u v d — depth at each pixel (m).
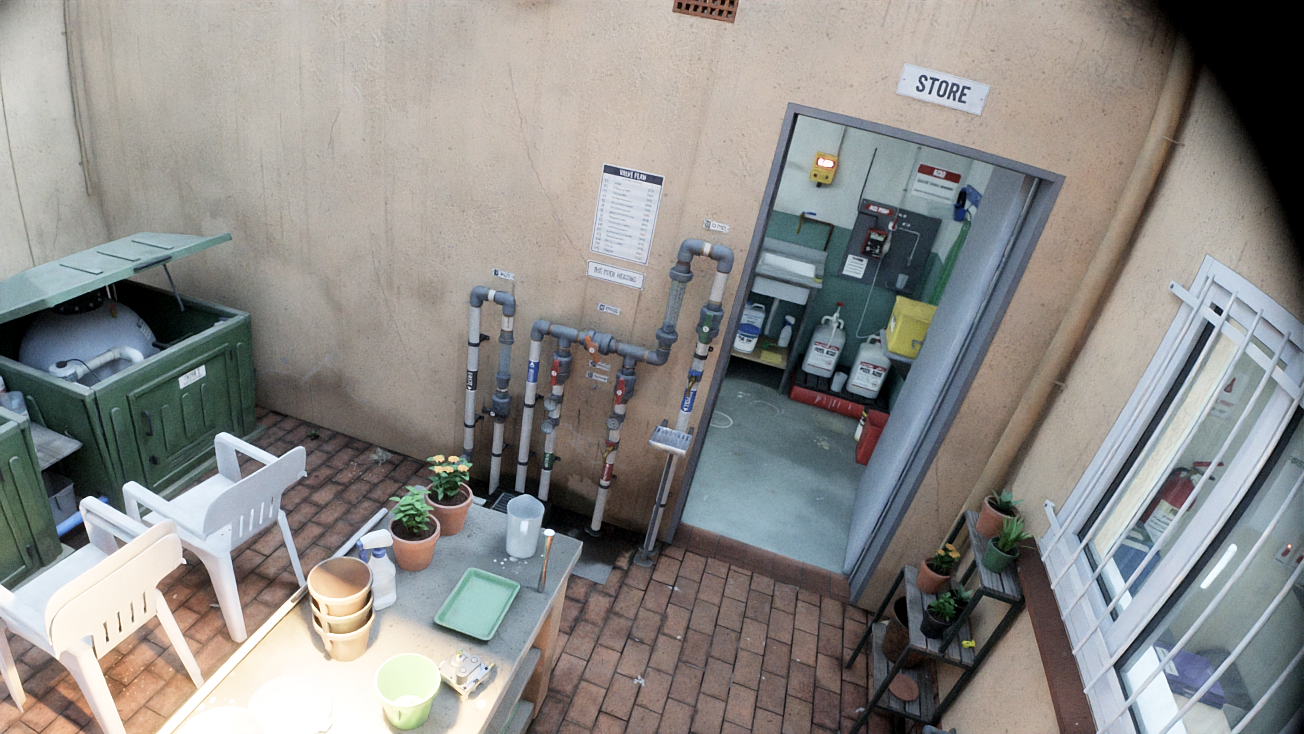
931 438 2.818
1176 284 1.605
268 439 3.765
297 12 2.701
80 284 2.493
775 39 2.211
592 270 2.885
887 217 4.780
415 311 3.305
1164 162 1.806
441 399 3.534
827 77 2.219
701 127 2.449
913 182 4.605
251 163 3.175
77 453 2.879
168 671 2.458
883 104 2.201
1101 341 2.019
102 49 3.097
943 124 2.166
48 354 2.937
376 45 2.677
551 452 3.328
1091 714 1.522
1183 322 1.578
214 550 2.434
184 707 1.421
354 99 2.835
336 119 2.911
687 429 3.130
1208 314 1.431
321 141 2.992
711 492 3.957
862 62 2.156
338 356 3.623
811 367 5.200
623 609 3.078
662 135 2.511
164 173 3.380
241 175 3.230
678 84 2.396
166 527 1.973
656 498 3.268
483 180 2.842
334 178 3.071
